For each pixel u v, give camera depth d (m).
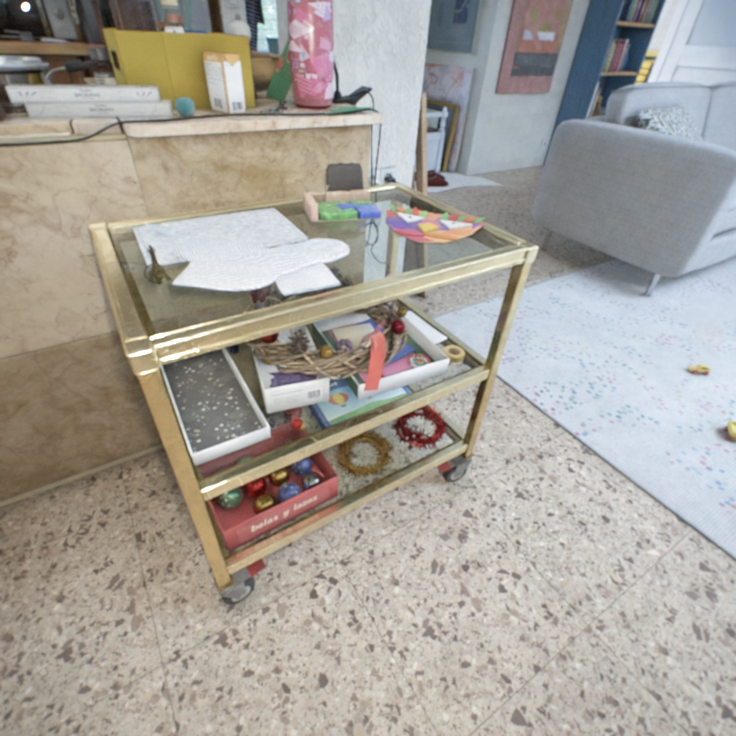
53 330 0.912
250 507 0.934
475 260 0.711
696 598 0.977
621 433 1.372
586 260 2.461
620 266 2.401
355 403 1.143
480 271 0.723
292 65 0.982
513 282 0.817
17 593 0.921
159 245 0.702
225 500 0.896
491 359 0.934
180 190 0.892
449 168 3.880
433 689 0.819
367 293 0.616
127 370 1.052
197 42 0.887
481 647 0.879
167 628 0.881
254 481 0.926
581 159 2.129
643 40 3.727
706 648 0.897
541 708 0.804
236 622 0.895
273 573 0.979
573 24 3.536
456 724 0.779
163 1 0.846
